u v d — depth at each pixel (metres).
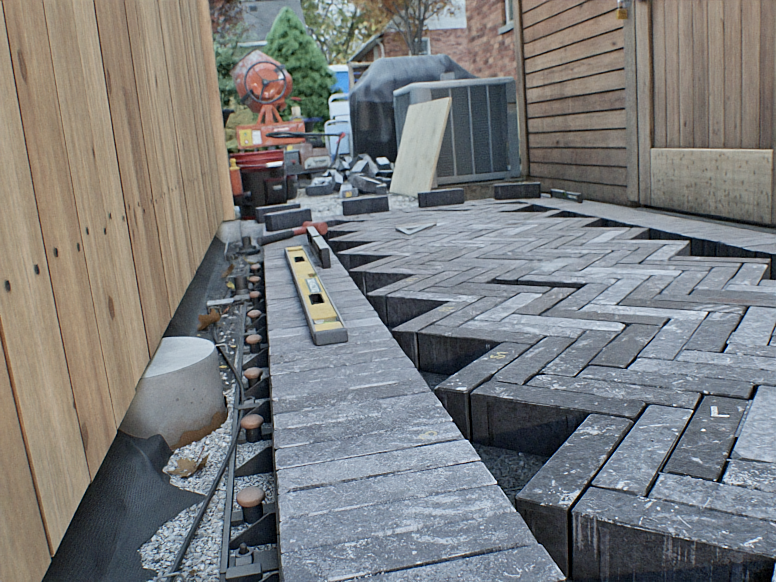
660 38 2.571
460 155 4.874
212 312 1.801
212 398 1.161
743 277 1.560
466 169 4.902
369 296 1.721
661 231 2.303
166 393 1.083
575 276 1.723
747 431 0.814
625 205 3.005
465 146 4.868
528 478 0.915
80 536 0.780
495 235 2.492
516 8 3.857
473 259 2.066
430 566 0.614
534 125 3.878
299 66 13.135
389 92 6.941
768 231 2.079
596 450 0.803
